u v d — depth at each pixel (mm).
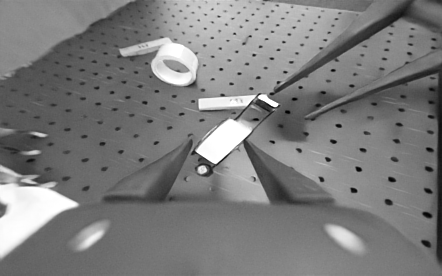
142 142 298
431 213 219
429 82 328
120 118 328
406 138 273
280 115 310
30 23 411
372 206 227
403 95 317
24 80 402
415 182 239
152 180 68
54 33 458
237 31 454
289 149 275
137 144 296
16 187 269
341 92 328
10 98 374
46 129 325
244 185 251
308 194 58
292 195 59
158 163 87
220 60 398
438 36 396
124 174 270
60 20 449
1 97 377
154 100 346
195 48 427
